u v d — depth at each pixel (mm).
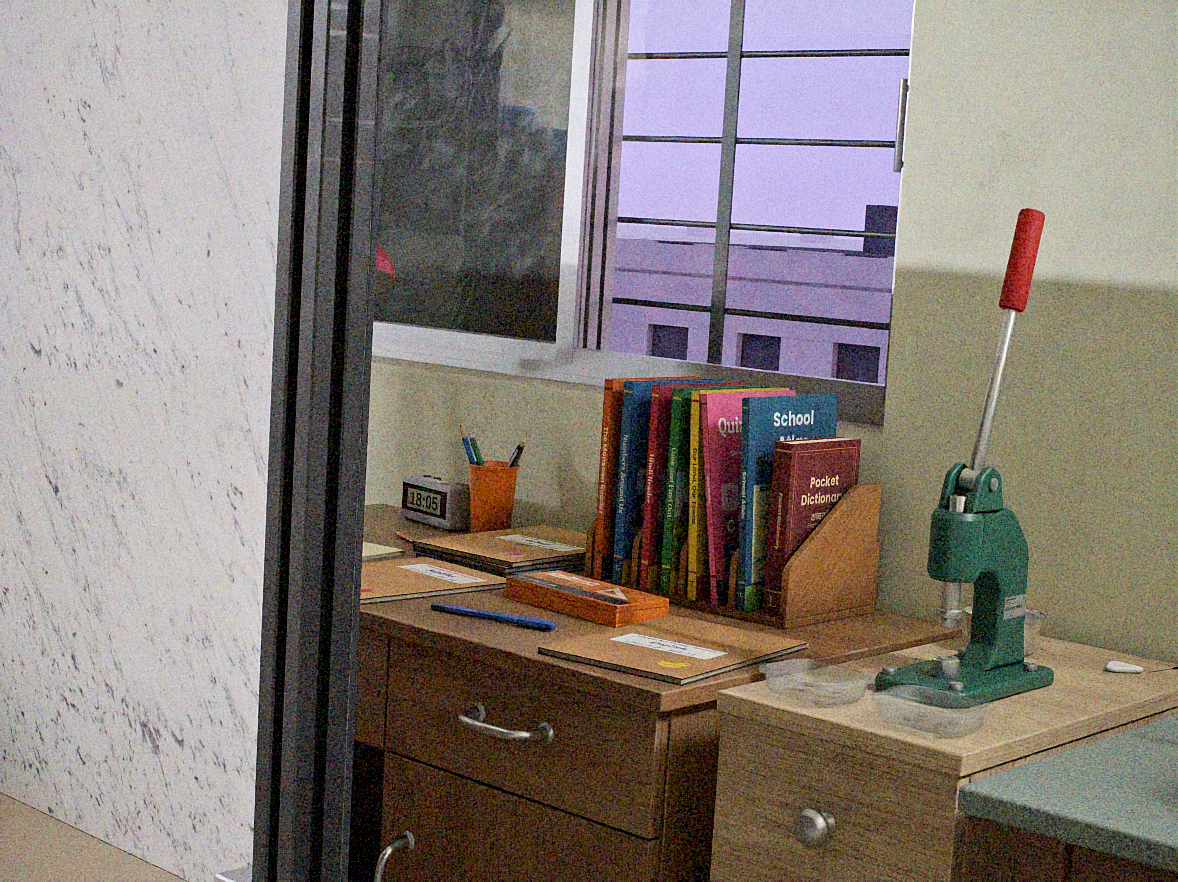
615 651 1906
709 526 2151
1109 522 2053
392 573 2242
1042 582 2111
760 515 2133
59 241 1391
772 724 1718
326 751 1182
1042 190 2091
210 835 1294
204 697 1292
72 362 1385
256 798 1192
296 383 1161
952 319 2175
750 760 1740
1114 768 1606
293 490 1154
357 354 1160
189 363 1287
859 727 1656
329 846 1191
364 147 1145
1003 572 1822
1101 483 2058
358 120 1139
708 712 1858
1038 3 2084
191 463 1291
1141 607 2032
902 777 1629
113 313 1347
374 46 1141
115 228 1341
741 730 1746
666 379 2310
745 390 2212
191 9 1270
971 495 1770
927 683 1763
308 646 1160
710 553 2152
